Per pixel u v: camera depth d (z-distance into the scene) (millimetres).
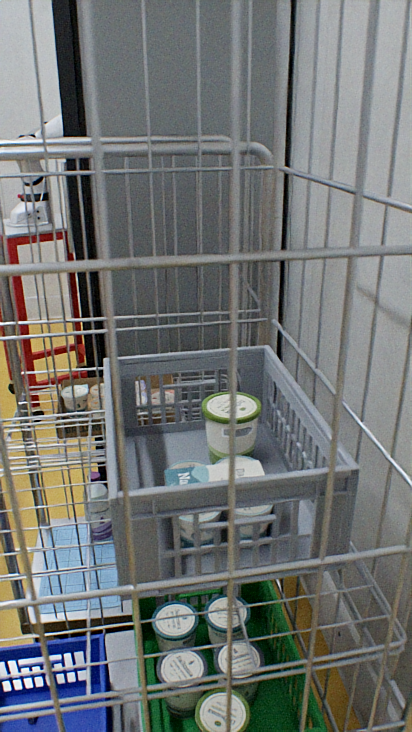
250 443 926
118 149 1035
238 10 333
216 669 1062
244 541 701
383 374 1206
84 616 1517
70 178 1579
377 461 1268
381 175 1141
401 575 566
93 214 1635
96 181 361
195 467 836
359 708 1419
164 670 1059
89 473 966
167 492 638
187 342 1847
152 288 1752
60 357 3554
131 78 1499
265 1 1471
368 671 1359
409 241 1053
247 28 1492
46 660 526
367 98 367
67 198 2113
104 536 1755
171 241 1701
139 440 1033
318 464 1676
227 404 932
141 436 1045
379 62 1103
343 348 444
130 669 1368
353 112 1244
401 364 1123
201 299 1119
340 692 1478
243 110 1579
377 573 1307
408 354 633
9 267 372
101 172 358
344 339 440
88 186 1608
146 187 1624
